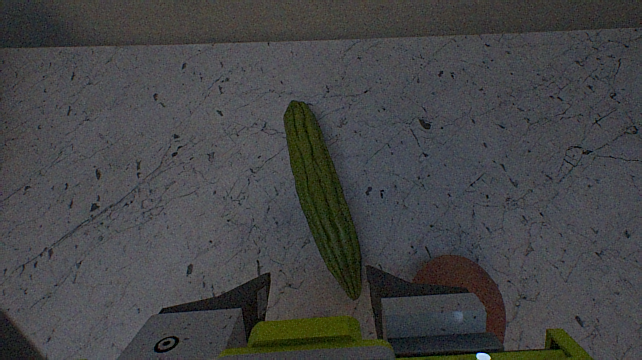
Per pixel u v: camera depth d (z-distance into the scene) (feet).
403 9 1.687
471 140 1.038
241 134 1.138
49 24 1.985
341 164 1.046
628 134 0.995
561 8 1.615
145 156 1.136
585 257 0.854
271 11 1.765
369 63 1.225
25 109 1.291
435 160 1.019
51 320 0.918
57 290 0.954
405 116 1.104
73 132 1.216
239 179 1.058
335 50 1.272
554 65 1.135
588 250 0.861
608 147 0.982
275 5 1.733
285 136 1.116
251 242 0.960
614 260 0.844
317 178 0.889
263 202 1.014
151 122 1.201
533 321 0.801
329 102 1.162
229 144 1.124
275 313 0.867
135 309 0.908
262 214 0.996
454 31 1.769
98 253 0.992
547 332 0.421
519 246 0.881
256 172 1.064
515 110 1.071
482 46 1.206
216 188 1.052
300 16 1.774
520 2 1.606
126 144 1.167
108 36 2.017
